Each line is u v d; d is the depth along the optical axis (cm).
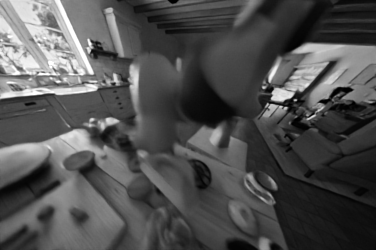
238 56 6.7
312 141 148.9
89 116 168.5
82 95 148.7
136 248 23.3
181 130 227.5
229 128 58.5
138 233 25.5
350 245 84.7
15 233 20.9
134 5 211.8
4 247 19.9
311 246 82.5
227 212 31.5
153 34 291.9
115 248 22.9
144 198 32.6
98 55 188.5
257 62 7.6
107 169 40.1
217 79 6.8
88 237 22.7
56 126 133.7
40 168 34.8
